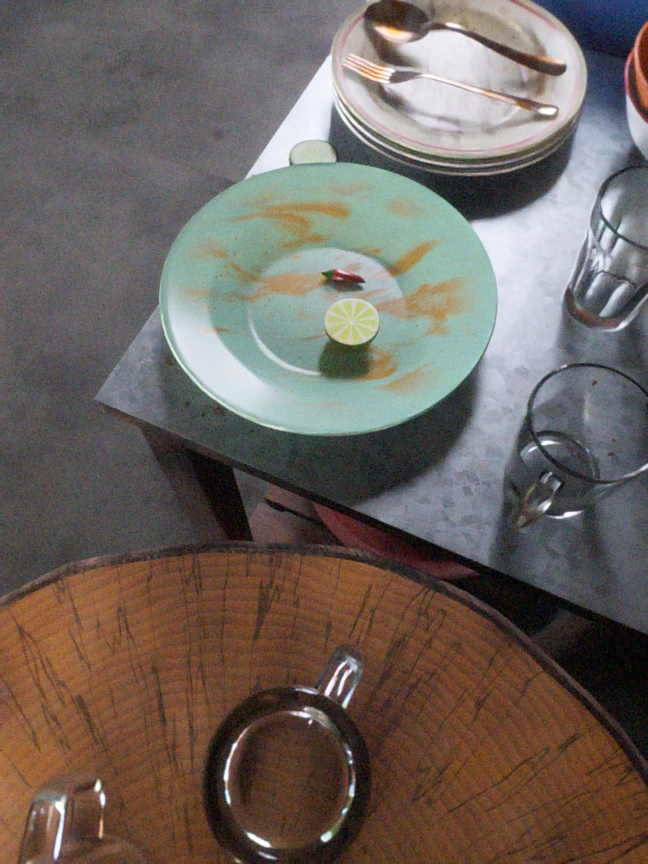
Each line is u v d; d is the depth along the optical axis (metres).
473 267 0.492
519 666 0.381
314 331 0.497
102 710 0.370
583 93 0.565
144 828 0.345
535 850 0.341
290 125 0.604
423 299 0.501
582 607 0.420
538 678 0.378
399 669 0.380
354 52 0.590
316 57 1.780
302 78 1.742
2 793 0.352
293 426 0.431
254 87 1.726
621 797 0.352
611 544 0.433
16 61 1.769
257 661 0.381
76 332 1.390
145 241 1.498
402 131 0.550
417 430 0.469
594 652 0.526
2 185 1.572
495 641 0.387
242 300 0.506
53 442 1.278
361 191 0.529
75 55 1.780
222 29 1.830
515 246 0.543
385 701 0.372
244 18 1.852
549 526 0.438
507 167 0.549
